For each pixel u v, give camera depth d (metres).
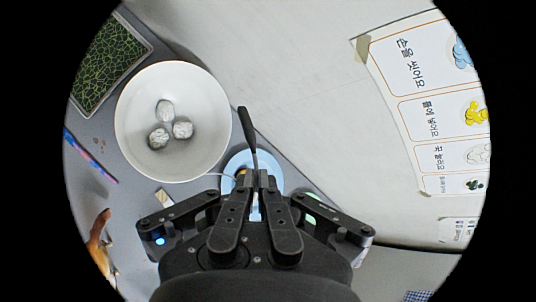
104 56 0.276
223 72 0.394
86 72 0.251
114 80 0.297
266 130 0.512
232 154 0.468
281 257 0.068
